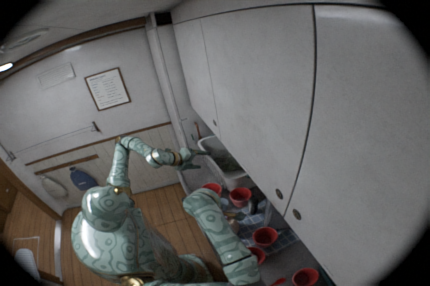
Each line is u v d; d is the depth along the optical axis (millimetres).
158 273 560
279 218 792
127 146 900
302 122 325
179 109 1240
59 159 1743
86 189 1976
